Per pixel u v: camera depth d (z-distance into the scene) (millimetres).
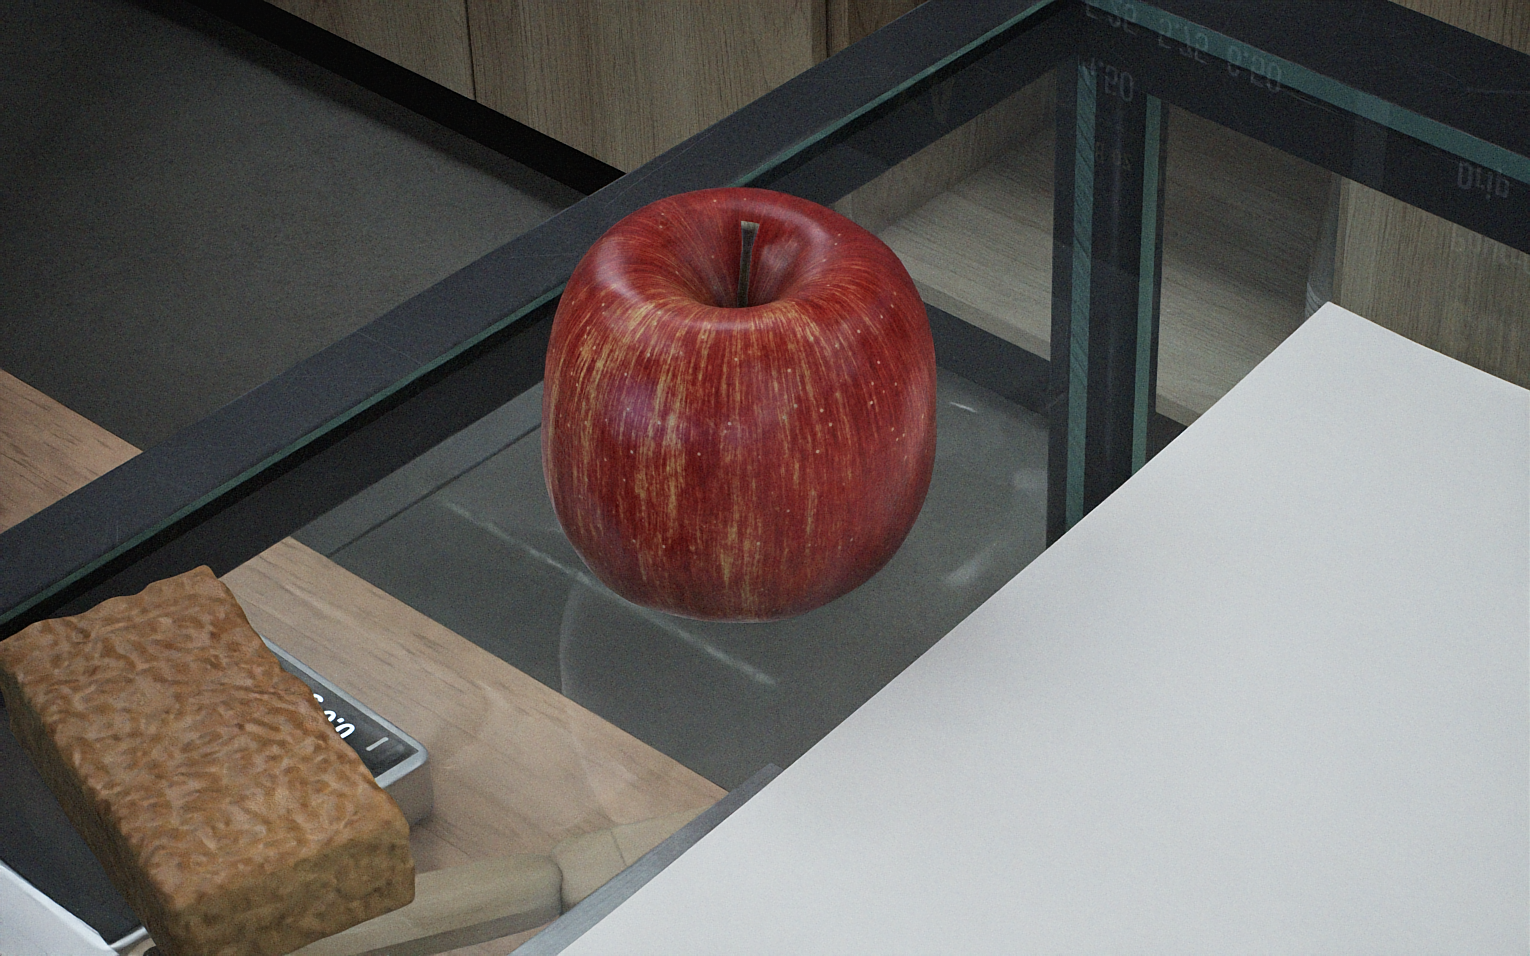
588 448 670
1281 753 668
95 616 667
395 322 777
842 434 661
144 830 622
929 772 665
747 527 666
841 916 635
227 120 3360
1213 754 668
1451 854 647
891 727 674
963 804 658
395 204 3251
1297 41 867
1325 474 734
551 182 3278
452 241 3205
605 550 683
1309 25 873
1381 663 688
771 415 655
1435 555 713
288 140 3333
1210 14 877
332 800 628
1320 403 752
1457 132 836
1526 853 648
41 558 715
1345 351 765
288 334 3095
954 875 643
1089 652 691
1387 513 724
